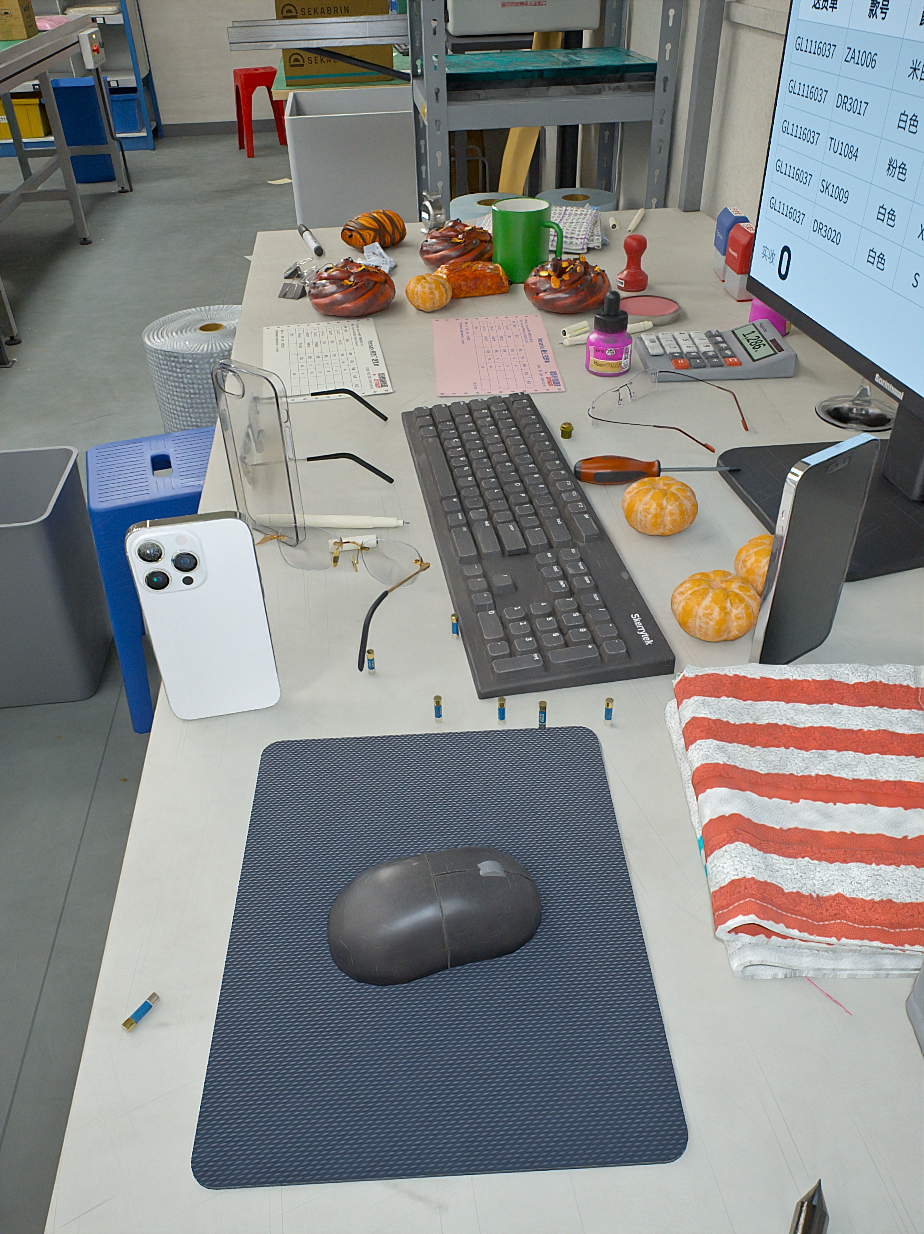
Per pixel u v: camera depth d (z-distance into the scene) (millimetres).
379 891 459
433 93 1660
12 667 1765
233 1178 389
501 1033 435
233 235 4506
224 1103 413
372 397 1018
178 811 553
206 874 516
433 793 555
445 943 452
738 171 1483
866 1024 437
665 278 1313
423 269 1376
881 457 853
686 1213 376
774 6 1312
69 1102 1216
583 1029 436
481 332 1164
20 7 4207
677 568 741
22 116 6060
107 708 1822
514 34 2502
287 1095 415
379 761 577
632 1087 414
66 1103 1215
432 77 1645
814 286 831
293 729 606
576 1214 377
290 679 646
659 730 596
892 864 470
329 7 2780
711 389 1011
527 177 3239
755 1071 421
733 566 741
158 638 572
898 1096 411
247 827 542
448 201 1770
